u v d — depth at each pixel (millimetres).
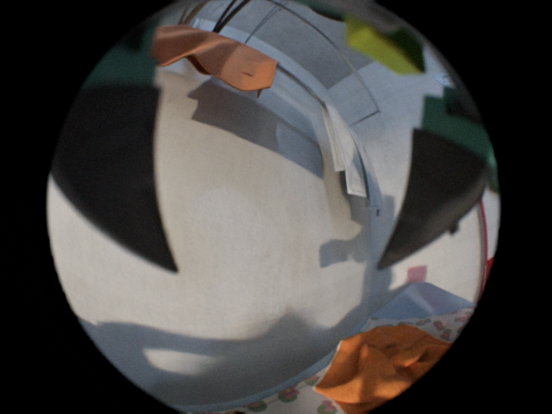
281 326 180
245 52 144
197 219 154
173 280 116
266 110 285
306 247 257
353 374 56
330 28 352
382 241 507
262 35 493
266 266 196
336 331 267
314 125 427
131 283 80
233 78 120
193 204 155
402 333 87
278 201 240
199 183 165
